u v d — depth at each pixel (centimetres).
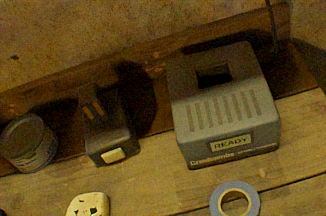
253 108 39.8
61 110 60.2
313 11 54.5
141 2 49.0
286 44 55.3
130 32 52.9
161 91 56.3
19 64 54.0
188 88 44.5
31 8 46.6
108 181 48.0
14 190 51.5
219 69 46.4
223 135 39.1
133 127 50.7
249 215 37.5
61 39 51.8
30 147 49.8
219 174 44.0
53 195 48.9
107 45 54.2
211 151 41.5
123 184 47.0
